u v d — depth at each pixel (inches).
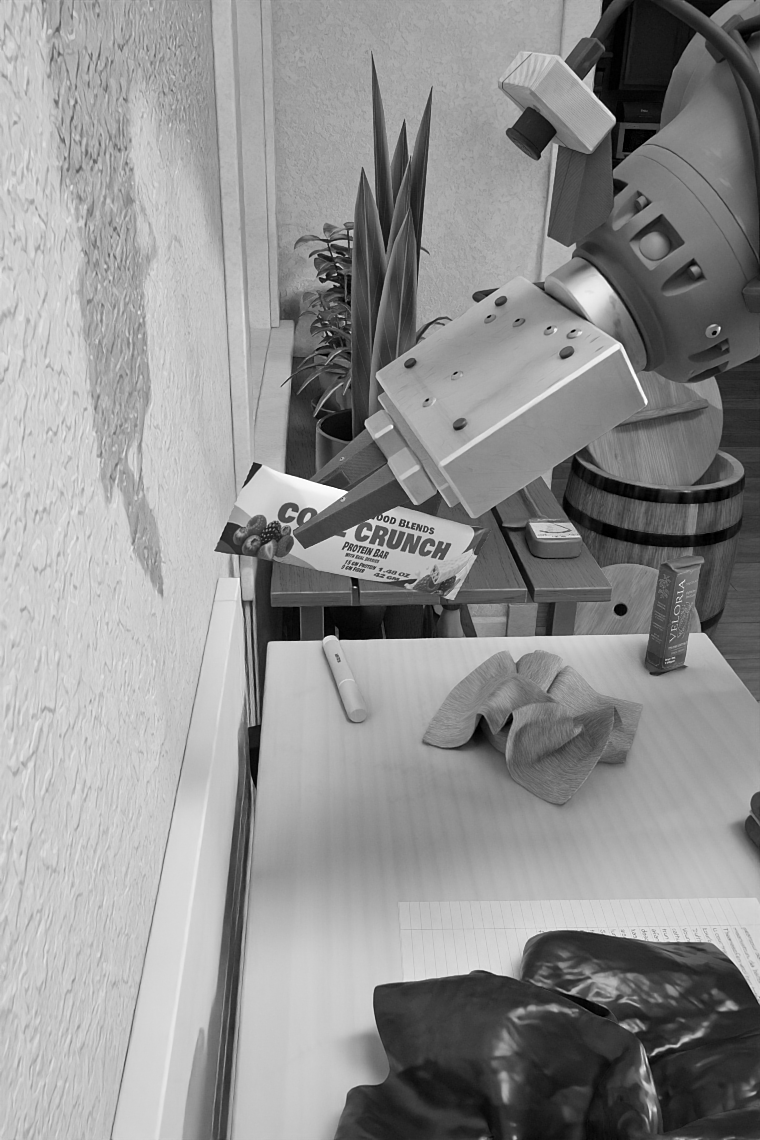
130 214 15.78
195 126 24.98
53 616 10.83
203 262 26.51
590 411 14.37
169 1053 14.47
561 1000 17.53
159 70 19.00
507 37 67.77
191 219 23.93
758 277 13.85
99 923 12.86
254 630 46.83
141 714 16.21
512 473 14.61
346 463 16.75
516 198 72.82
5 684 9.11
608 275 14.80
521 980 19.73
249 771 32.31
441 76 68.60
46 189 10.74
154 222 18.21
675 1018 19.87
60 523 11.18
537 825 26.17
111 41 14.37
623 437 84.01
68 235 11.70
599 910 23.37
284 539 16.18
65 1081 11.00
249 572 38.00
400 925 22.81
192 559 23.31
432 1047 17.75
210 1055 19.80
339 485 16.86
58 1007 10.76
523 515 45.59
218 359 30.47
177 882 17.68
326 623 72.70
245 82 62.30
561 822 26.30
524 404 14.12
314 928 22.68
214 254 29.59
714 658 34.54
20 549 9.64
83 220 12.49
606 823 26.30
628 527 81.03
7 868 9.08
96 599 12.98
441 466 14.25
